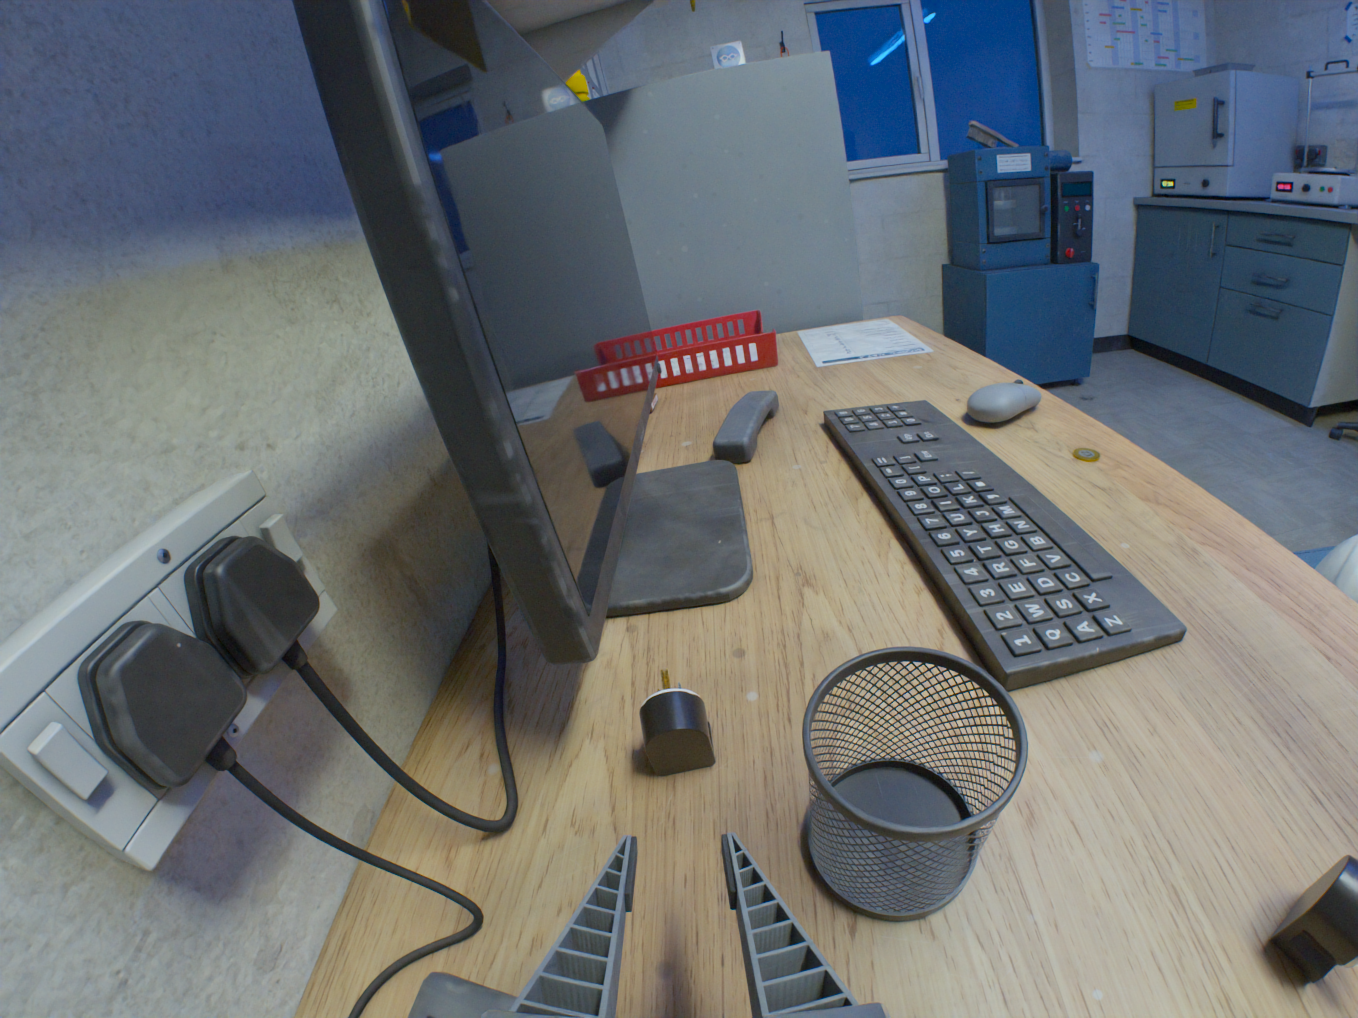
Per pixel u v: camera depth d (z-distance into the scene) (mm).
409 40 127
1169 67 1641
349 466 325
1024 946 153
